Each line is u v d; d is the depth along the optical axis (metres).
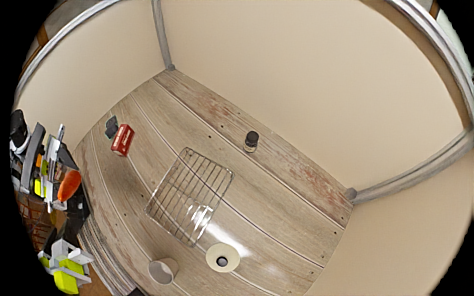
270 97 0.454
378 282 0.092
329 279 0.243
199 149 0.497
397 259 0.096
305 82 0.329
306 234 0.381
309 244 0.363
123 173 0.402
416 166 0.179
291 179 0.478
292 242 0.366
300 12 0.195
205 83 0.652
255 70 0.410
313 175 0.494
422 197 0.128
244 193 0.439
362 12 0.109
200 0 0.283
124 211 0.335
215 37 0.393
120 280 0.175
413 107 0.139
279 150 0.532
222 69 0.501
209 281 0.275
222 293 0.255
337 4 0.131
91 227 0.229
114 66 0.427
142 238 0.306
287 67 0.332
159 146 0.482
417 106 0.129
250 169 0.482
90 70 0.304
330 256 0.334
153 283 0.224
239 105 0.603
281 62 0.332
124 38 0.370
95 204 0.303
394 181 0.260
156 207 0.372
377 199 0.324
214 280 0.280
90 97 0.383
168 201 0.390
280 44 0.292
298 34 0.242
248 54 0.377
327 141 0.411
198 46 0.477
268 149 0.529
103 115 0.520
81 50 0.188
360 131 0.298
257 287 0.278
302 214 0.417
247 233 0.375
